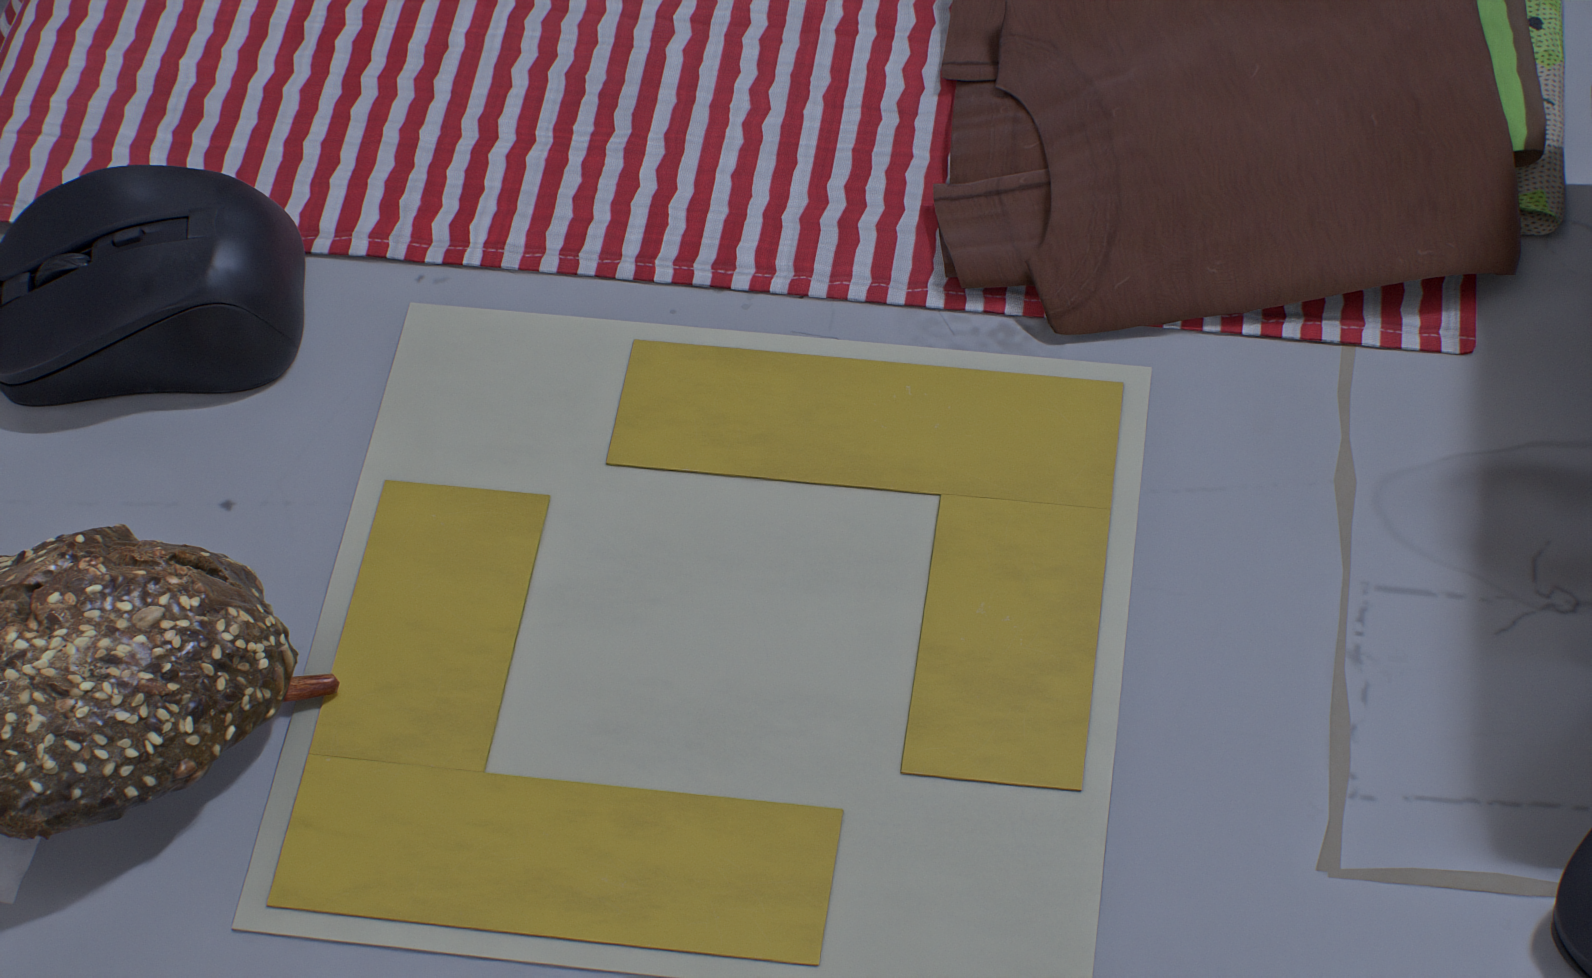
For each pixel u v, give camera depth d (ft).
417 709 3.140
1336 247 3.429
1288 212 3.442
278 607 3.229
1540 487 3.296
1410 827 3.043
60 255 3.407
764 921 2.985
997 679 3.150
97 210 3.423
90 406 3.399
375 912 2.997
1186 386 3.388
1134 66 3.562
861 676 3.159
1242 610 3.206
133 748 2.971
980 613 3.200
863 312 3.461
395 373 3.414
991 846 3.035
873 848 3.036
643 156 3.604
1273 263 3.426
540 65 3.695
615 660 3.177
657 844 3.039
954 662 3.164
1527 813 3.050
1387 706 3.130
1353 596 3.214
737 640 3.189
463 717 3.133
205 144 3.632
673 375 3.401
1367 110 3.476
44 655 2.978
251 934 2.993
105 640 2.994
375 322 3.465
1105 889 3.008
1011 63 3.625
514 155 3.606
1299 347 3.419
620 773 3.094
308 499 3.315
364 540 3.275
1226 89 3.518
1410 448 3.331
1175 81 3.533
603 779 3.090
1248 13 3.587
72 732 2.946
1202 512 3.283
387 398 3.393
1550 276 3.477
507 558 3.253
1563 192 3.511
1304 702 3.135
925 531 3.270
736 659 3.175
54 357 3.335
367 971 2.967
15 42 3.743
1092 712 3.128
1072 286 3.423
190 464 3.347
